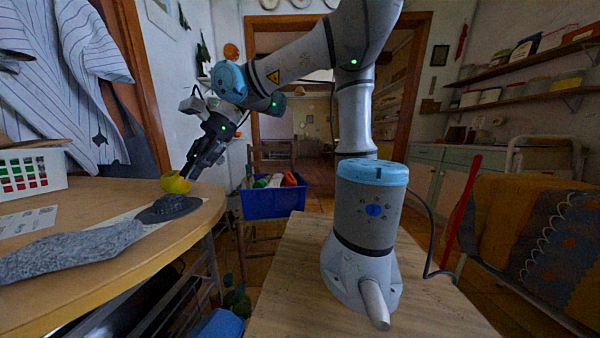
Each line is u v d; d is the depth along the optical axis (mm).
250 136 1777
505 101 1086
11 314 120
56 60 533
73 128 516
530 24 1079
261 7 1451
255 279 866
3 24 350
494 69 1148
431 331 165
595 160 842
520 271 554
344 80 255
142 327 297
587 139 865
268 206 753
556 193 480
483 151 1040
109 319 307
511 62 1057
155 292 383
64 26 499
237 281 854
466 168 1143
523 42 1076
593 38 776
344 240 196
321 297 200
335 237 215
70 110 517
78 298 134
